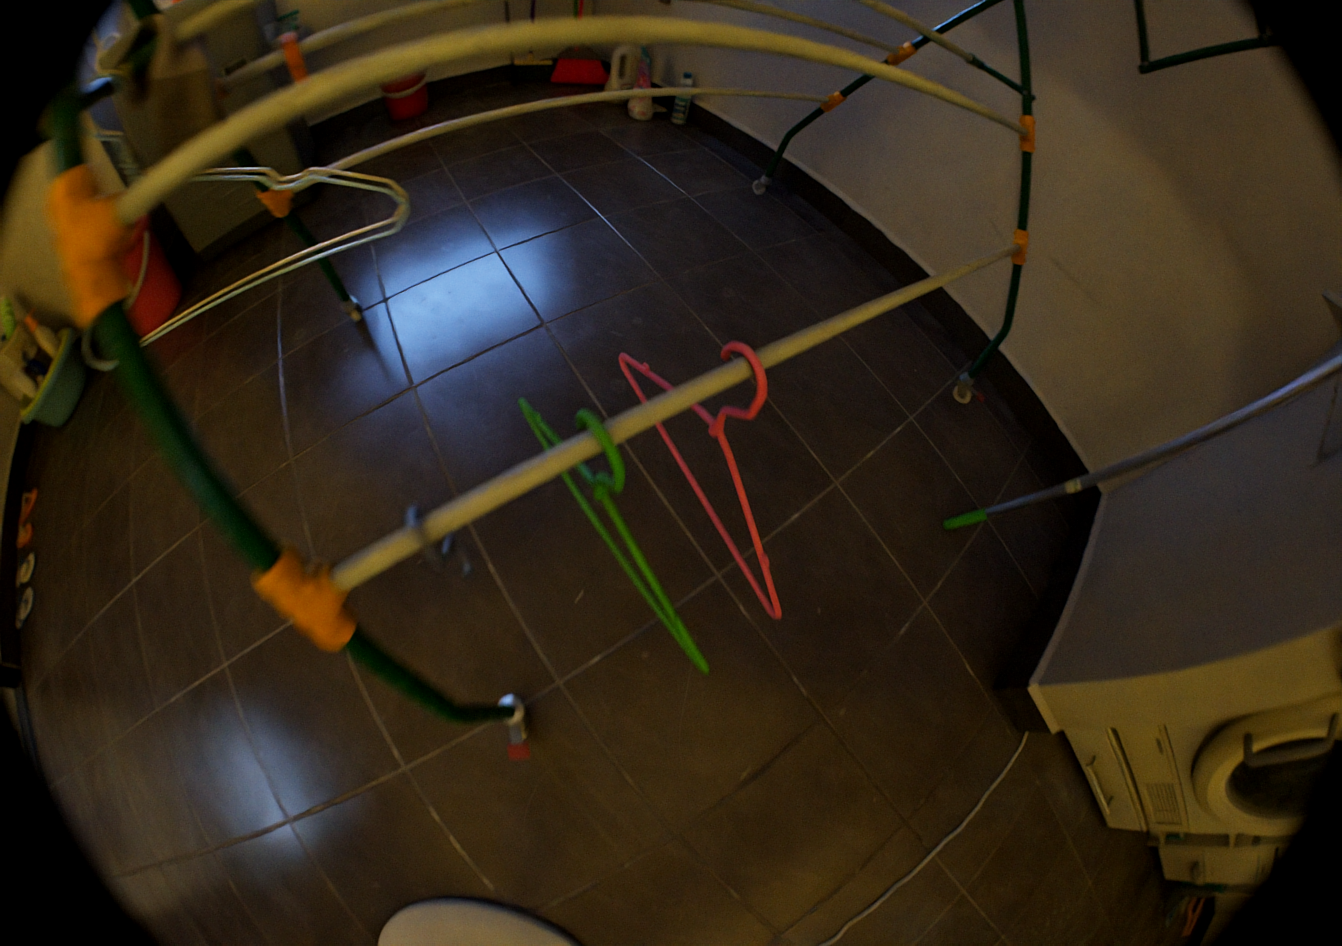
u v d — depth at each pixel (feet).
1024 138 1.554
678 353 2.735
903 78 0.849
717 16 3.273
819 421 2.694
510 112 1.597
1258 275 0.794
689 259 3.205
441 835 1.269
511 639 1.809
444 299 2.634
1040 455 3.060
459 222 3.043
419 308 2.566
